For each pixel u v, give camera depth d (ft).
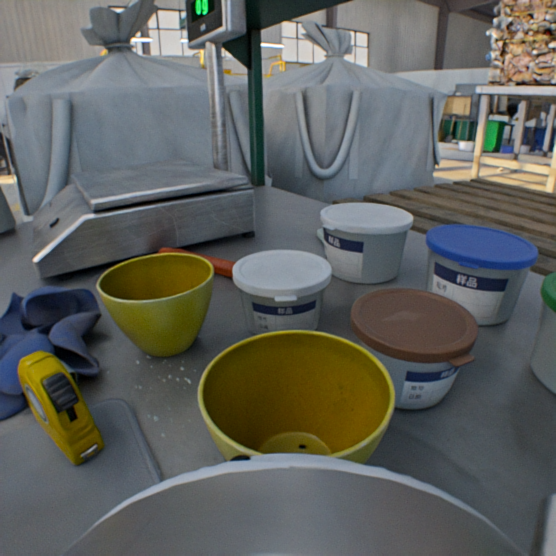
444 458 0.730
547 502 0.451
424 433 0.796
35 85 3.282
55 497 0.638
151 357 1.078
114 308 0.938
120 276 1.127
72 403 0.661
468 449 0.745
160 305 0.919
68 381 0.681
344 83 4.997
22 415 0.849
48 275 1.509
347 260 1.457
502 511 0.609
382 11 62.574
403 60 69.376
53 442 0.760
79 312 1.250
